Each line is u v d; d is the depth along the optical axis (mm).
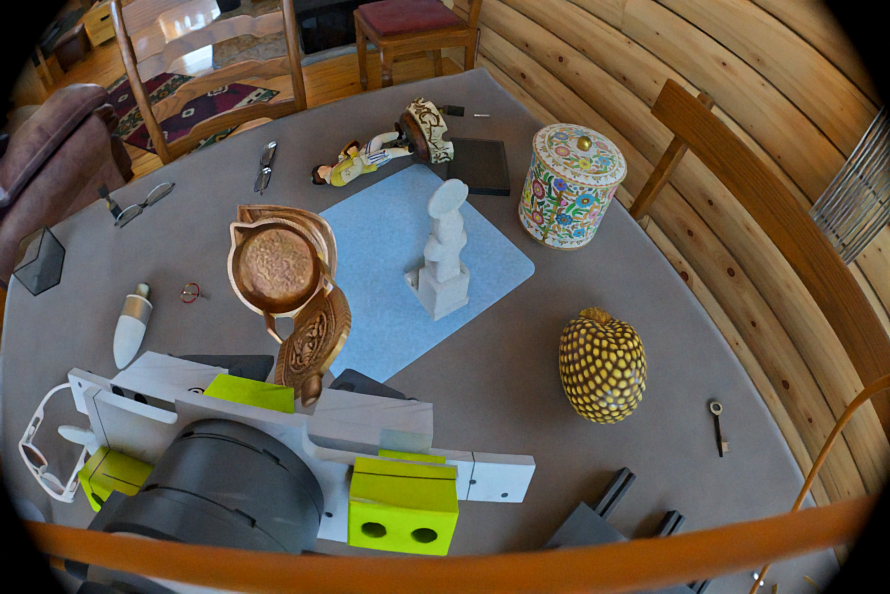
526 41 1609
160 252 550
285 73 922
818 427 911
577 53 1404
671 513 387
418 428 145
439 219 391
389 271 549
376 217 595
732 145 682
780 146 818
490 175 632
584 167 481
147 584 57
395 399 160
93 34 2652
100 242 555
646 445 447
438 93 771
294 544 94
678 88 747
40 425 384
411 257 562
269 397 126
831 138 662
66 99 1009
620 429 457
